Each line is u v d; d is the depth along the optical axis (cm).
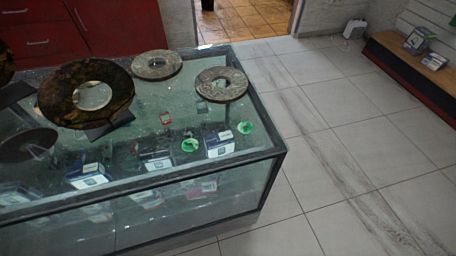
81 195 52.7
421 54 217.4
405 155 171.5
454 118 188.2
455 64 202.2
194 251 124.8
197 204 106.2
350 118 195.4
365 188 152.6
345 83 227.5
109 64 51.7
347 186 153.2
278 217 138.3
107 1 159.3
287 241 129.5
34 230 91.5
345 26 294.2
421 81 207.4
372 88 223.3
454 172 162.9
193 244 127.1
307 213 140.4
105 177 67.4
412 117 198.4
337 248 127.9
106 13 165.0
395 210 143.3
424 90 206.6
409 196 149.8
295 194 148.3
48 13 154.6
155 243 97.7
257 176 156.2
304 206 143.2
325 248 127.7
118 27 175.0
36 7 150.1
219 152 74.6
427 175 160.6
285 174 157.8
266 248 126.8
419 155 171.9
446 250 128.9
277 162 67.2
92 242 94.4
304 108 201.9
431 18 212.8
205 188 105.6
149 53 87.7
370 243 130.2
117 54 191.7
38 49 170.5
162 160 68.6
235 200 108.0
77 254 91.4
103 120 61.1
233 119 190.5
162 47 198.8
